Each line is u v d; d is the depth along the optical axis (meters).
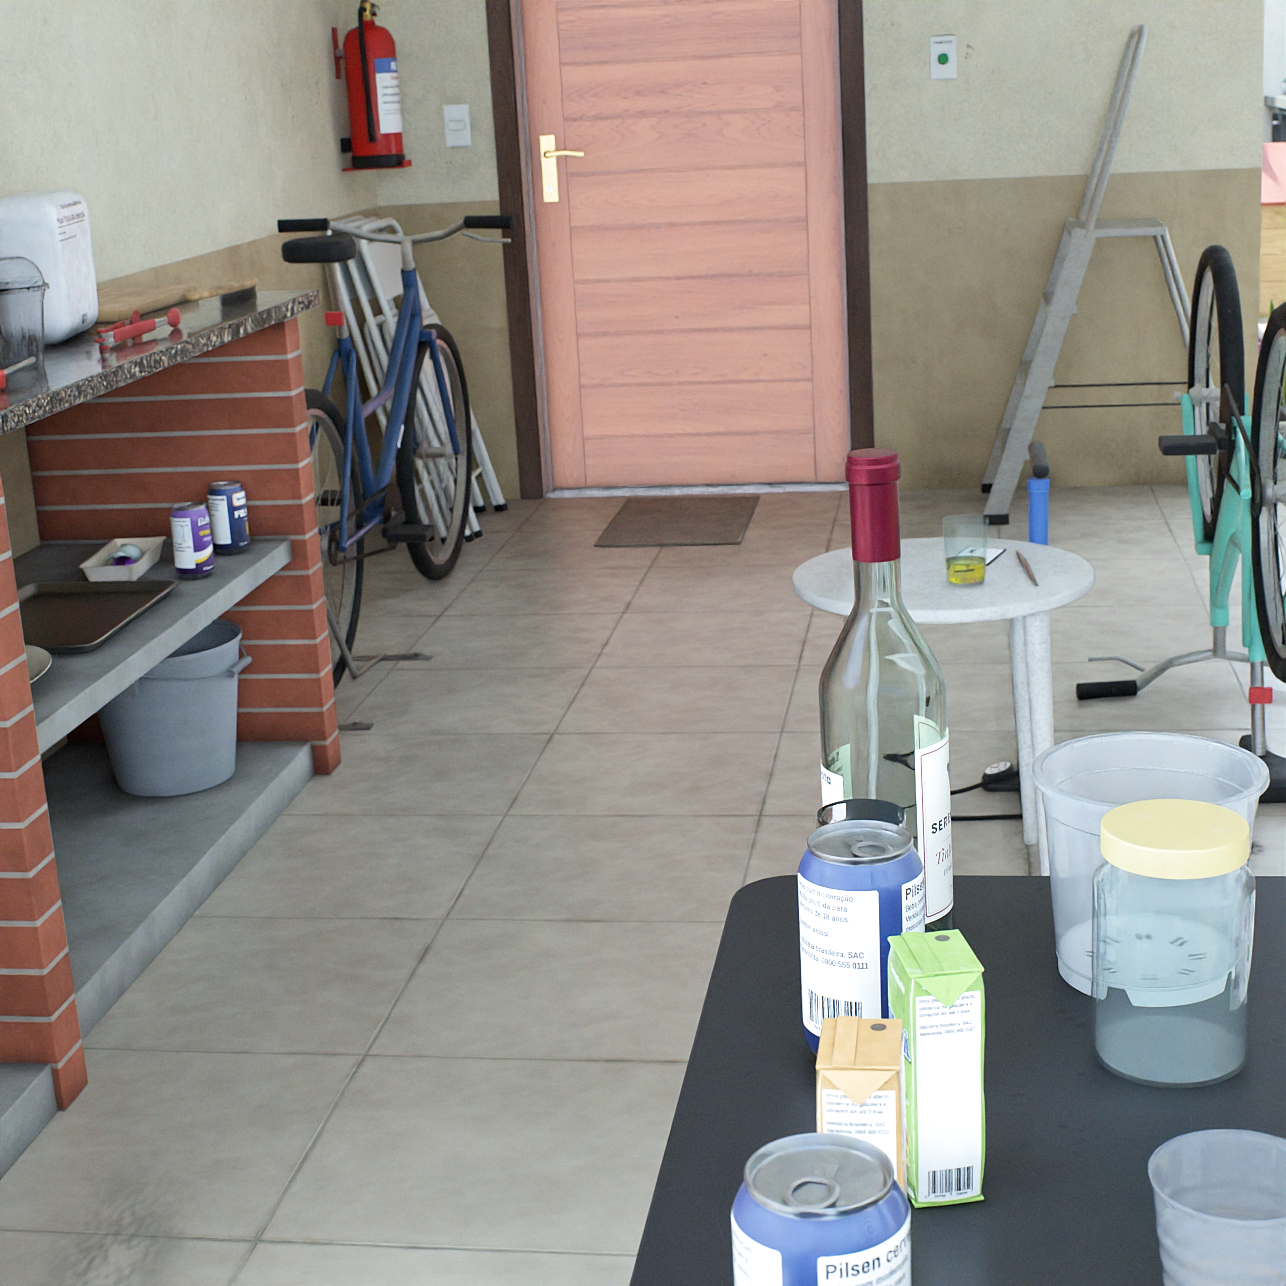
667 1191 0.967
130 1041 2.801
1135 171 5.708
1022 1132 1.002
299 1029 2.811
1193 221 5.723
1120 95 5.554
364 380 5.885
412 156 5.986
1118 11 5.596
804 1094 1.051
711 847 3.385
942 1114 0.926
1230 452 3.828
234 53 4.842
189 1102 2.623
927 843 1.172
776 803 3.568
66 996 2.621
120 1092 2.658
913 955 0.927
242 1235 2.310
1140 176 5.709
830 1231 0.719
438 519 5.657
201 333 3.103
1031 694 2.959
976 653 4.384
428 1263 2.236
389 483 4.623
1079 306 5.833
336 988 2.933
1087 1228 0.916
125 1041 2.802
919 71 5.717
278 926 3.161
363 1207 2.356
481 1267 2.224
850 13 5.688
